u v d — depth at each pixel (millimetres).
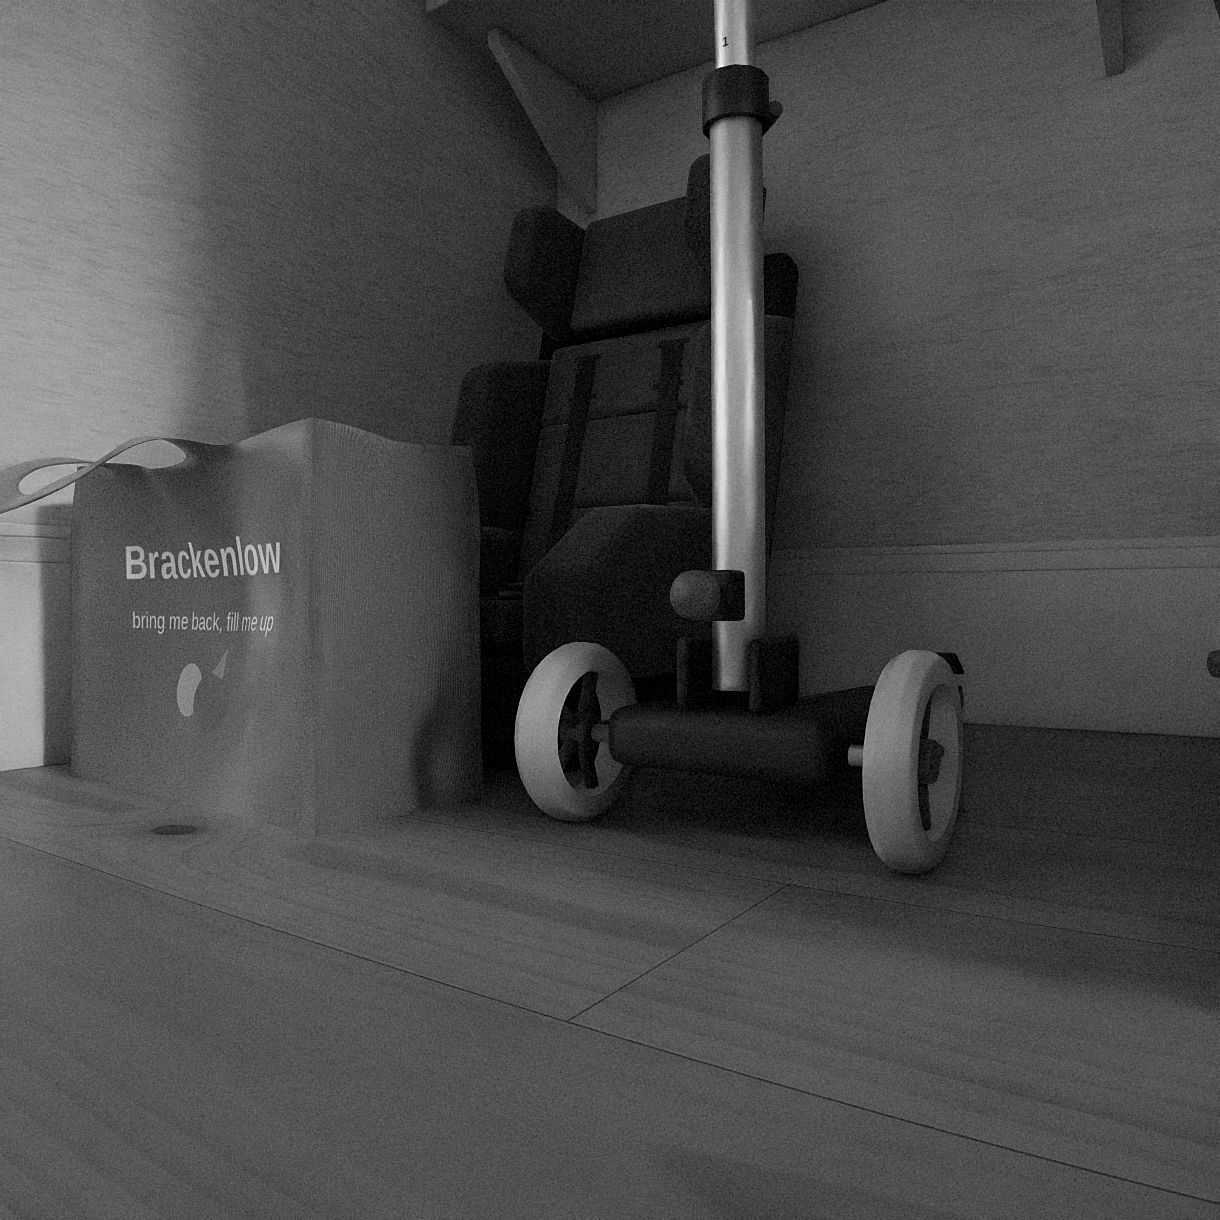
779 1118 256
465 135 1306
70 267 855
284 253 1057
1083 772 788
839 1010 327
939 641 1143
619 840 572
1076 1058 286
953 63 1137
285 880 485
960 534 1145
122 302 899
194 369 966
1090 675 1047
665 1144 244
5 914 422
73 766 776
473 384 1207
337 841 568
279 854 536
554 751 583
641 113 1395
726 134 553
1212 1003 323
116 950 381
